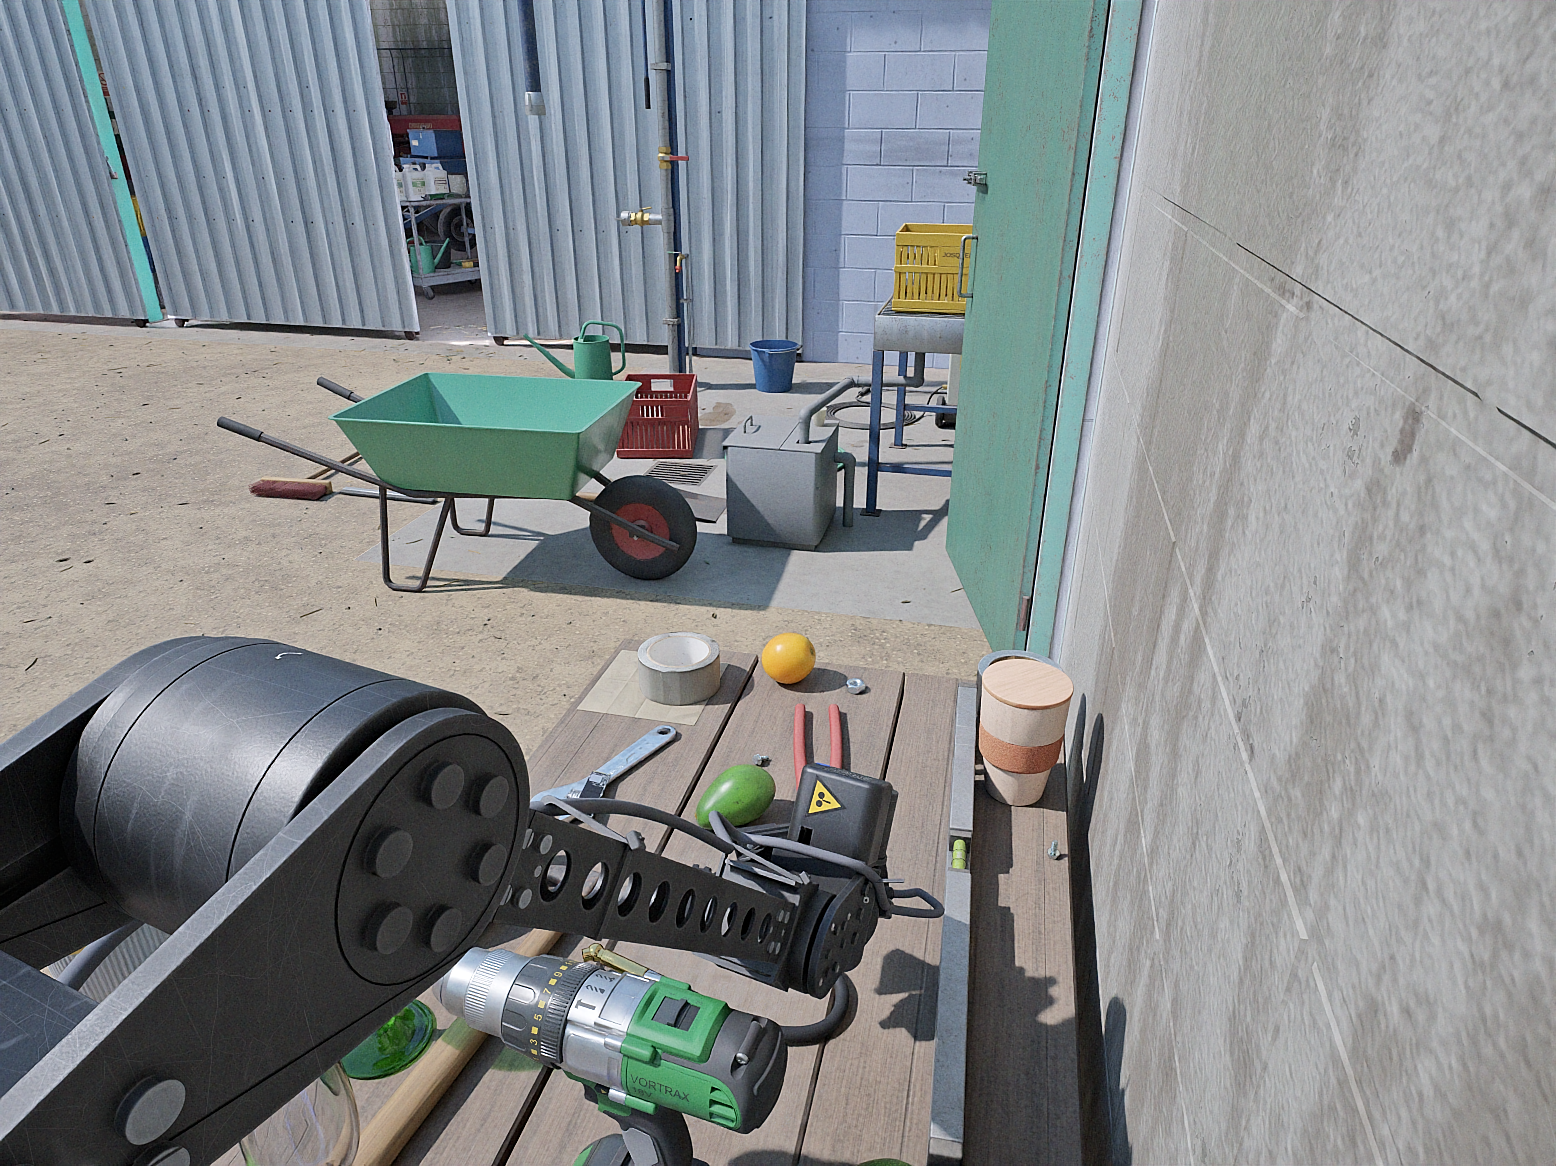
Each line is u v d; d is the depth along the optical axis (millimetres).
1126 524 993
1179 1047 555
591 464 3214
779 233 6070
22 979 170
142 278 7442
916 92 5651
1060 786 1063
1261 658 475
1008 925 880
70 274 7319
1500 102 288
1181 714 635
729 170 5979
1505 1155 232
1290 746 418
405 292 6850
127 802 195
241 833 184
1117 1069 730
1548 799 230
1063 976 828
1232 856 483
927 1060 754
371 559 3577
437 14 13710
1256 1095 414
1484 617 268
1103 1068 791
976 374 3122
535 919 292
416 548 3669
